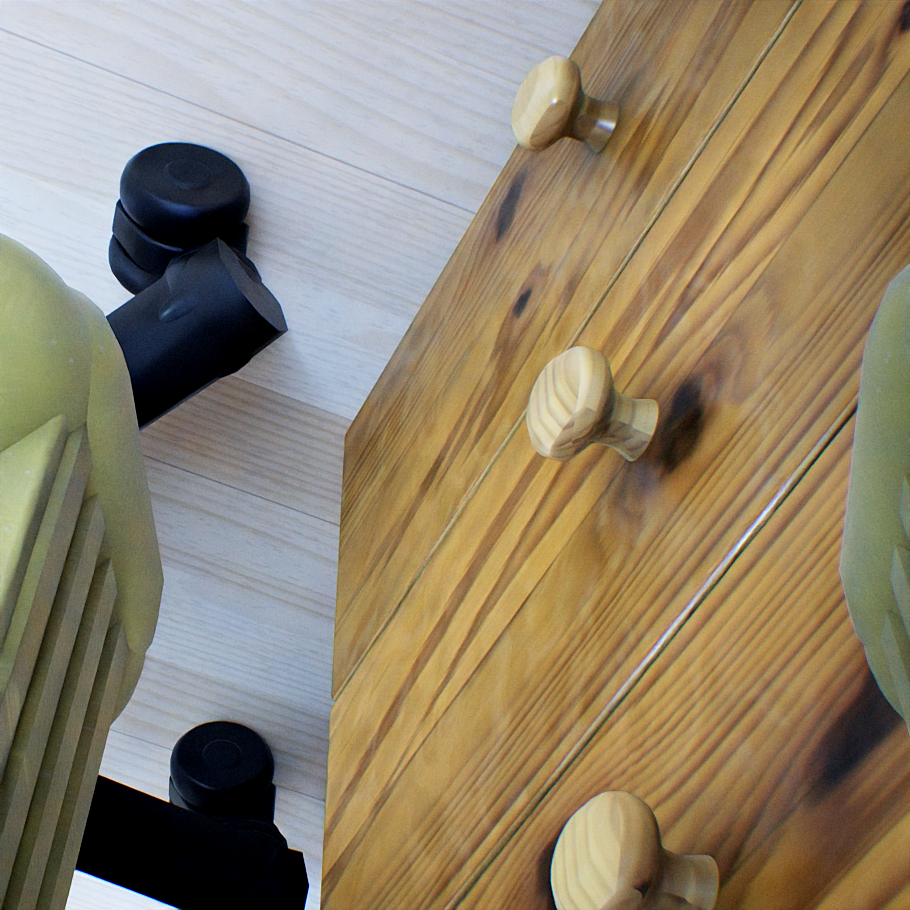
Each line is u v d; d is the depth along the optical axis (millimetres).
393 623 760
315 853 1202
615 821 458
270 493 1029
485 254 812
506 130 884
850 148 529
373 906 675
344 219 921
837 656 448
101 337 116
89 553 116
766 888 443
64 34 876
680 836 488
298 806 1177
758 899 444
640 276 641
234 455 1015
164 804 1055
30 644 104
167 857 1040
